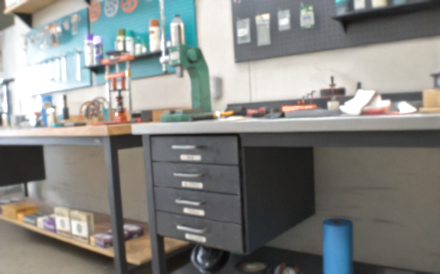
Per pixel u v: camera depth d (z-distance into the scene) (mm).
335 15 1603
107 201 2927
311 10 1737
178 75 1719
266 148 1444
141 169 2649
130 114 2137
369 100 1060
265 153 1438
